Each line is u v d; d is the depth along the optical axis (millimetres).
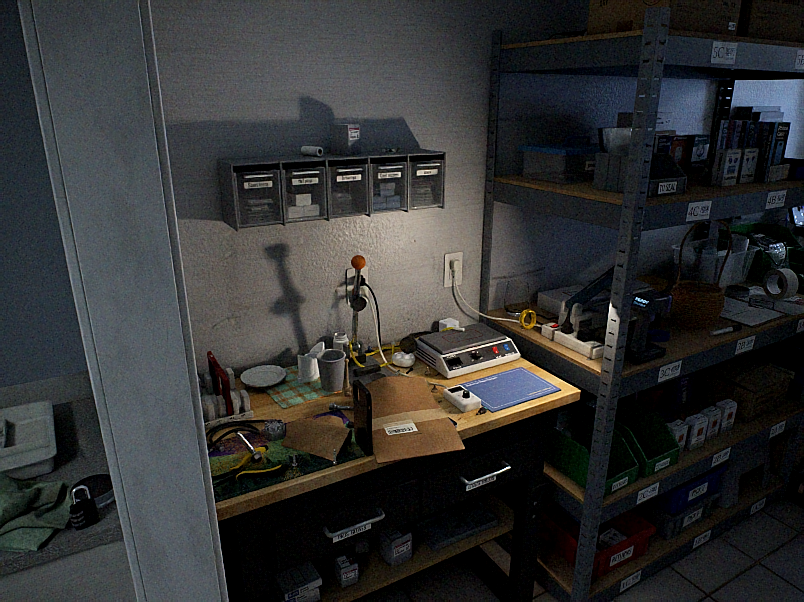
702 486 2133
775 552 2184
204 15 1377
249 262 1614
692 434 2013
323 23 1521
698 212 1572
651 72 1329
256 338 1692
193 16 1366
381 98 1665
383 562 1666
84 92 736
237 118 1485
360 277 1628
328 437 1339
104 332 835
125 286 831
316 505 1309
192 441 953
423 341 1793
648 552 2072
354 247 1764
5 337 874
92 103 744
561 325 1889
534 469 1711
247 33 1437
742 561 2144
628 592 2014
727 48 1436
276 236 1631
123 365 862
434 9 1665
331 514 1335
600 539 2104
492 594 2011
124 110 765
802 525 2322
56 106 726
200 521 1005
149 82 776
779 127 1745
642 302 1658
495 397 1572
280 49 1487
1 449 1231
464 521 1823
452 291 2004
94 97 744
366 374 1673
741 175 1758
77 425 1369
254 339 1689
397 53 1649
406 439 1368
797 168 1825
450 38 1717
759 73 2273
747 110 2455
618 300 1528
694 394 2420
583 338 1737
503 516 1850
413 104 1721
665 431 1978
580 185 1720
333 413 1498
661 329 1931
